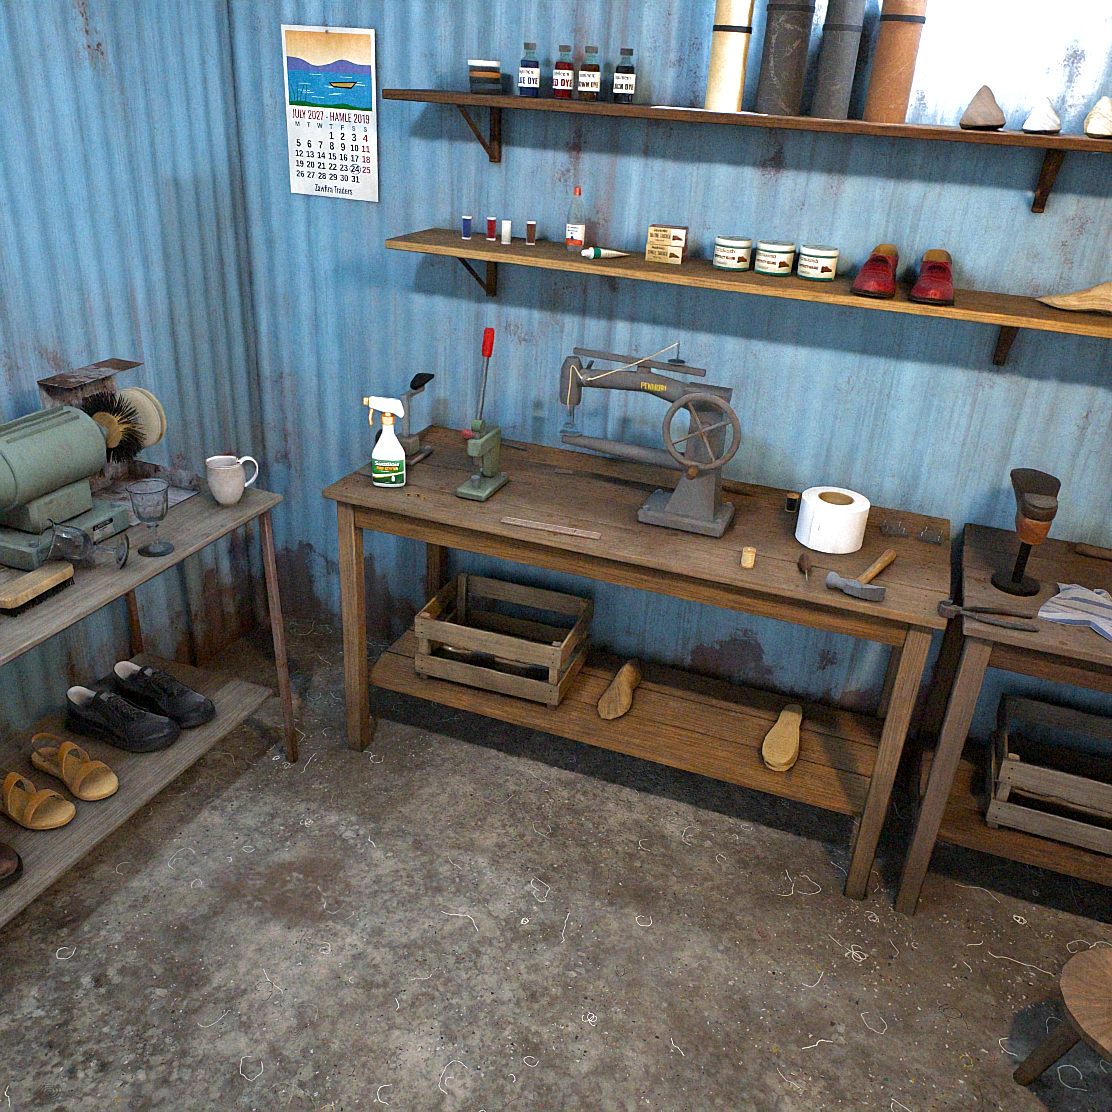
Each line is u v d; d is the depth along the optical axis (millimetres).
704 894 2383
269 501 2363
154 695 2474
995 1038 2064
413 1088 1890
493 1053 1967
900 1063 1998
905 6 1976
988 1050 2037
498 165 2569
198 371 2855
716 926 2295
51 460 1973
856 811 2354
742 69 2132
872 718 2707
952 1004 2135
